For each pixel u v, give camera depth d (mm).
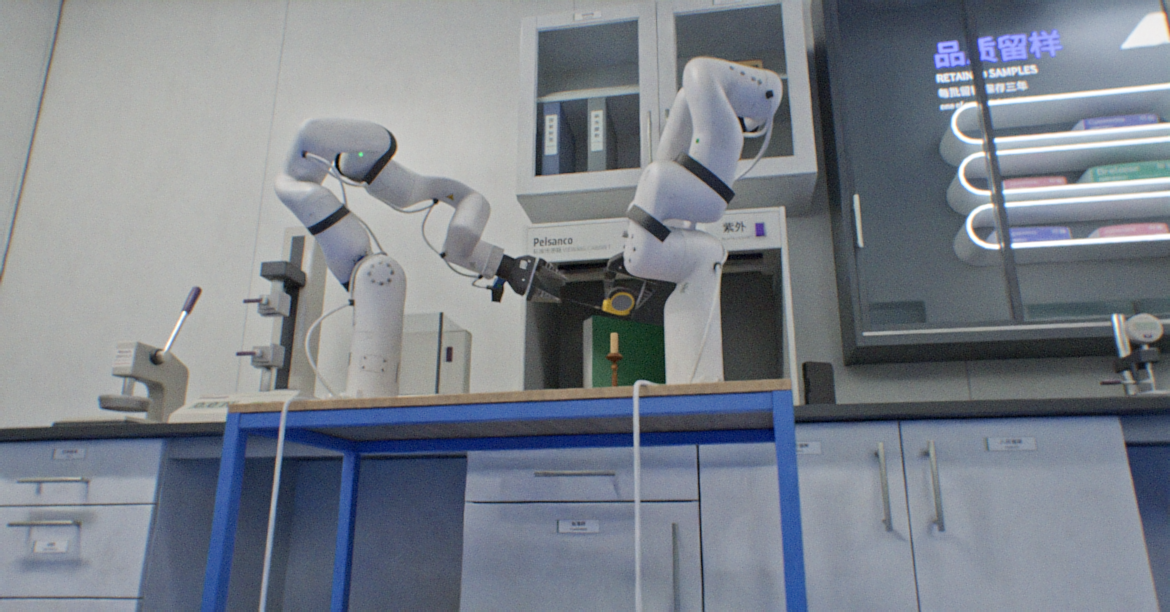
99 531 1767
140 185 2878
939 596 1418
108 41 3110
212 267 2719
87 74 3081
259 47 2958
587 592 1534
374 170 1571
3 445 1877
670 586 1509
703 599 1541
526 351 1959
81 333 2743
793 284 2320
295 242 2290
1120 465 1424
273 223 2722
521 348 1943
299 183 1486
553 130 2307
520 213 2554
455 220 1642
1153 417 1454
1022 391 2120
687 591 1500
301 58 2905
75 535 1775
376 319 1418
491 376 2415
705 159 1265
